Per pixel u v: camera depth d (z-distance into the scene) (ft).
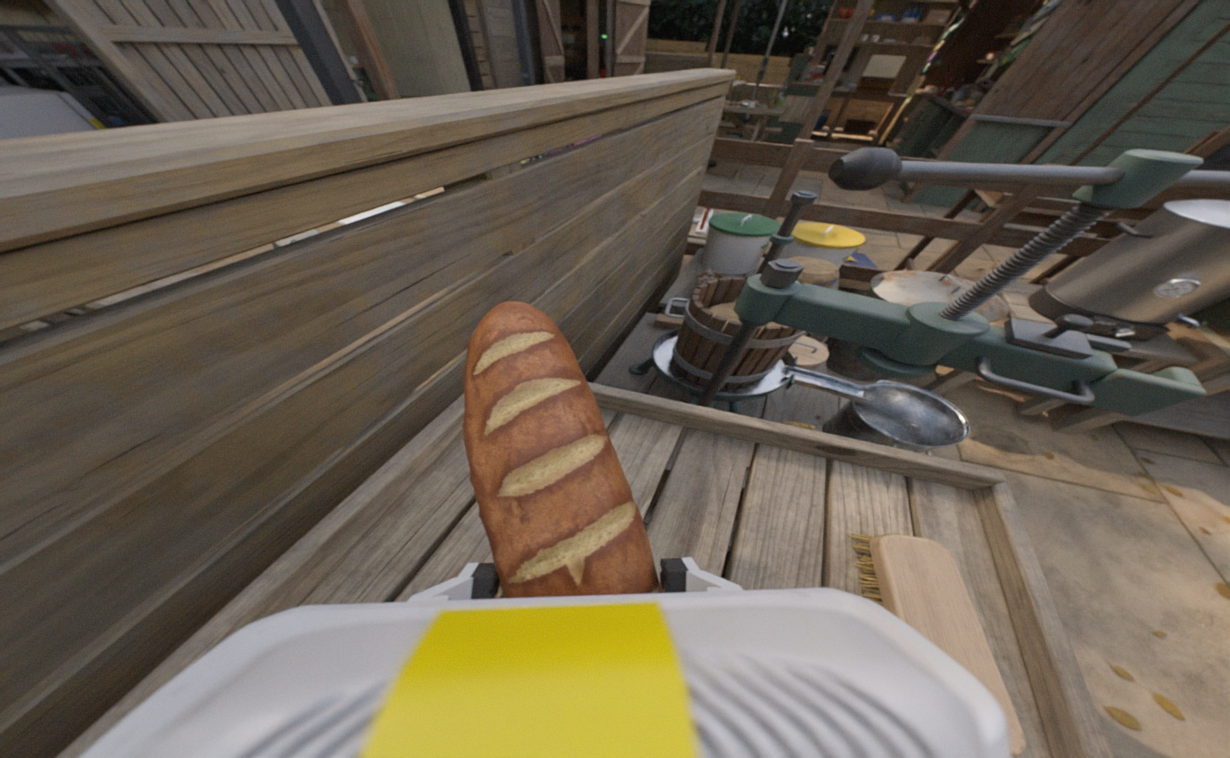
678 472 1.368
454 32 11.088
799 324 1.629
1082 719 0.837
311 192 0.856
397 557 1.102
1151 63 8.204
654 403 1.430
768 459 1.430
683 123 3.135
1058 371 1.332
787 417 3.176
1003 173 0.860
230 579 1.091
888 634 0.374
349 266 1.013
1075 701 0.861
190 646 0.803
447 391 1.682
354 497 1.073
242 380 0.891
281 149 0.740
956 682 0.300
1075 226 1.022
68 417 0.661
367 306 1.117
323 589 1.030
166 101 6.644
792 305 1.560
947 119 12.626
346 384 1.170
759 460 1.424
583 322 2.976
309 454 1.155
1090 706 0.855
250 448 0.980
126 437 0.743
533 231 1.760
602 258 2.755
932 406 3.258
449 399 1.723
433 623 0.172
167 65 6.488
